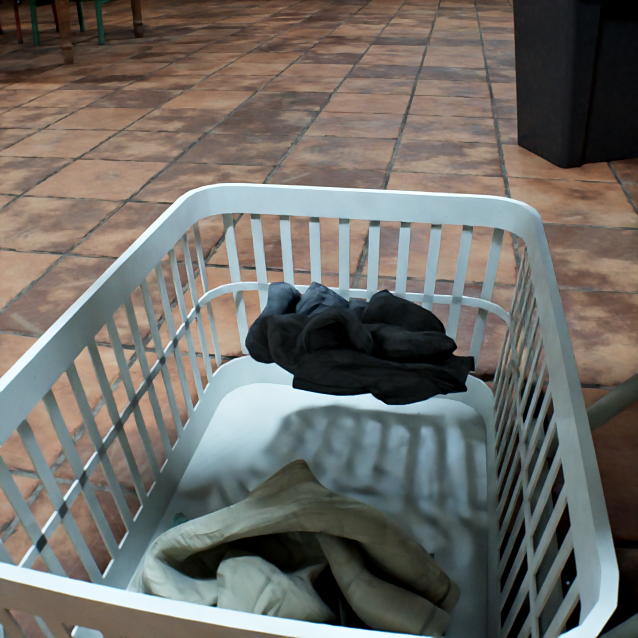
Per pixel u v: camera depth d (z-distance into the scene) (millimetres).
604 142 1581
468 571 574
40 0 6166
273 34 3525
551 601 514
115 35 3680
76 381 518
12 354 893
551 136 1571
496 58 2854
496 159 1623
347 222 766
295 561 469
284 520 441
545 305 549
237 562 443
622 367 853
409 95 2228
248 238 1230
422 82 2407
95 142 1797
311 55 2927
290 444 734
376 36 3420
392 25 3793
